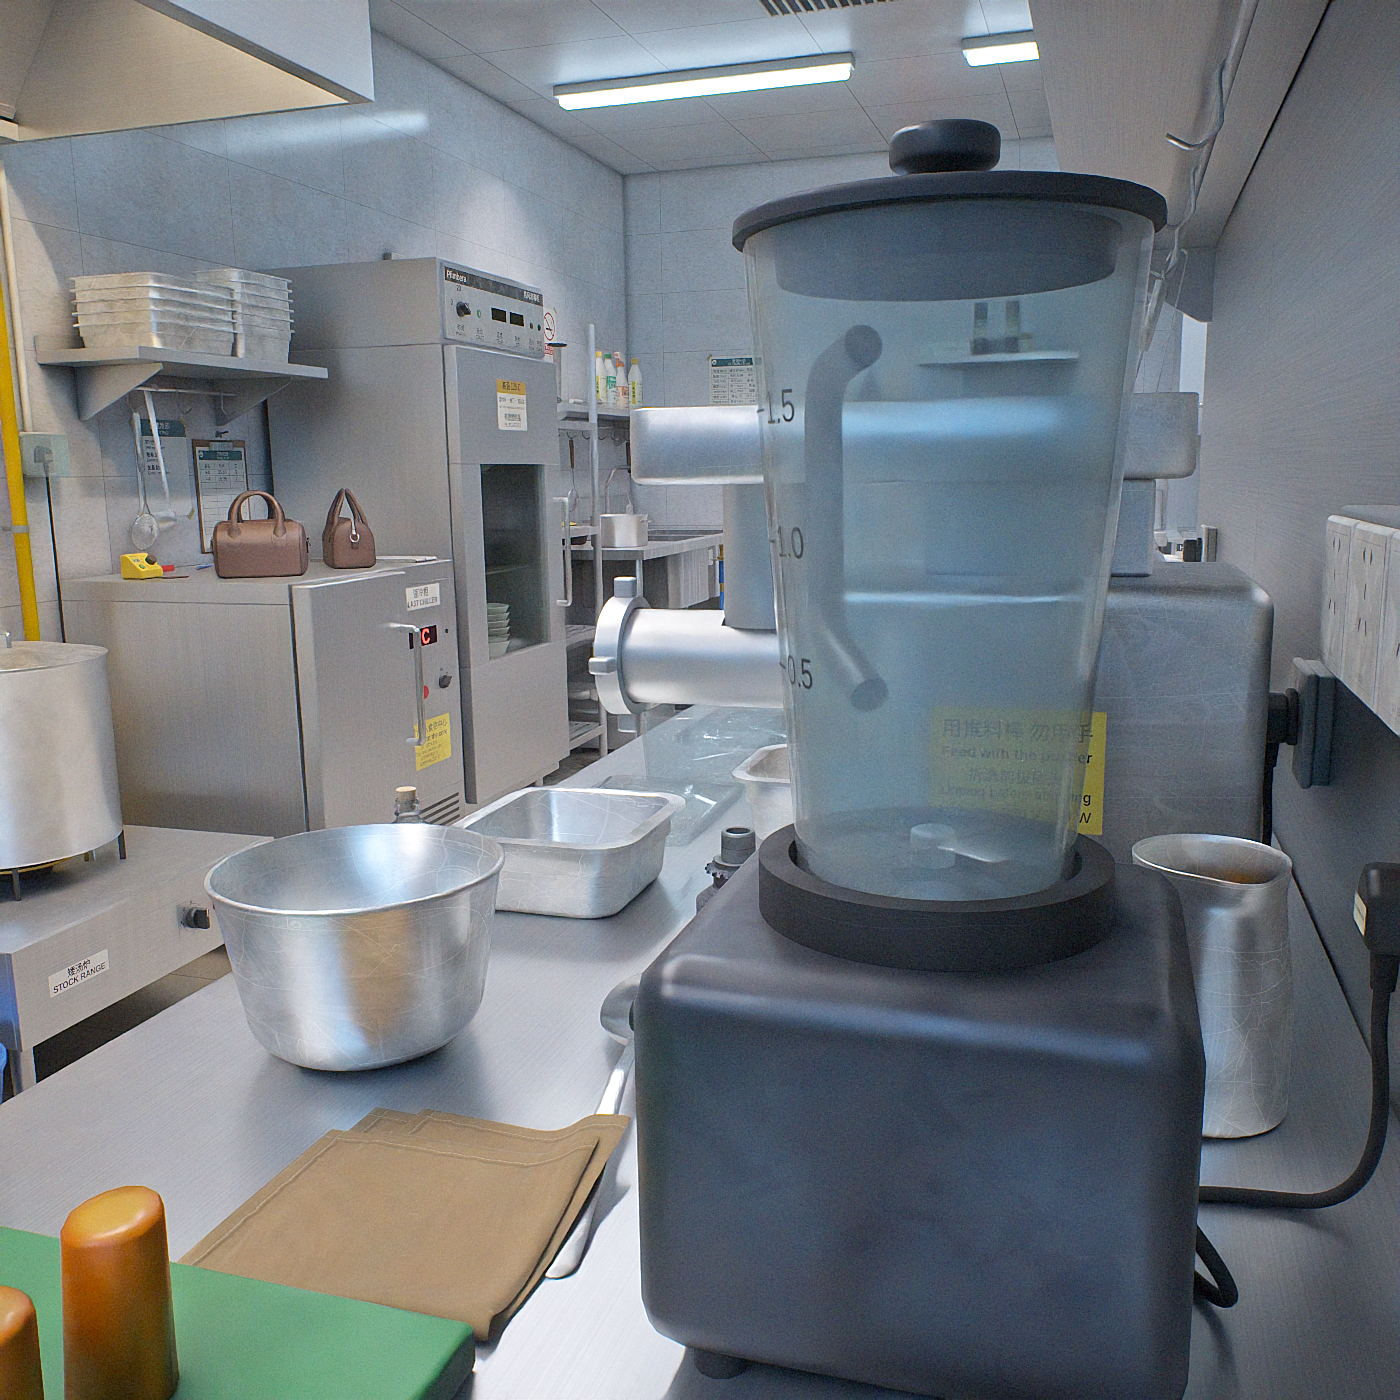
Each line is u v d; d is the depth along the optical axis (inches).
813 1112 17.35
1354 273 35.75
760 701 37.77
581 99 197.27
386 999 27.74
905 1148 17.03
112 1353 17.29
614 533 205.99
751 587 36.85
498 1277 21.38
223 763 120.74
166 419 136.97
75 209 123.98
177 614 119.36
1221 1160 25.02
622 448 264.03
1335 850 35.07
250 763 119.79
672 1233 18.37
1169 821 31.48
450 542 146.92
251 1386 18.11
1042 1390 17.03
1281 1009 25.49
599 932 37.90
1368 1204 23.46
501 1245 22.31
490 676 153.77
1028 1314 16.91
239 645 117.85
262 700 118.14
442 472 145.67
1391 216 31.10
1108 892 18.65
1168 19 43.03
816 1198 17.56
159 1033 31.49
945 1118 16.78
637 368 254.11
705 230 255.45
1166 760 31.25
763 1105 17.56
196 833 113.18
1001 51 178.07
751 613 36.99
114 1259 17.19
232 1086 28.70
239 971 28.32
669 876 43.02
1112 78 49.53
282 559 122.23
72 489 124.97
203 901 103.22
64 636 122.04
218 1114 27.45
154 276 118.89
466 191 197.37
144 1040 31.11
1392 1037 27.55
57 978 89.04
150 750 123.10
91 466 127.18
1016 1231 16.75
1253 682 30.38
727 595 37.60
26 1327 15.49
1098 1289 16.55
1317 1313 20.49
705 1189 18.07
